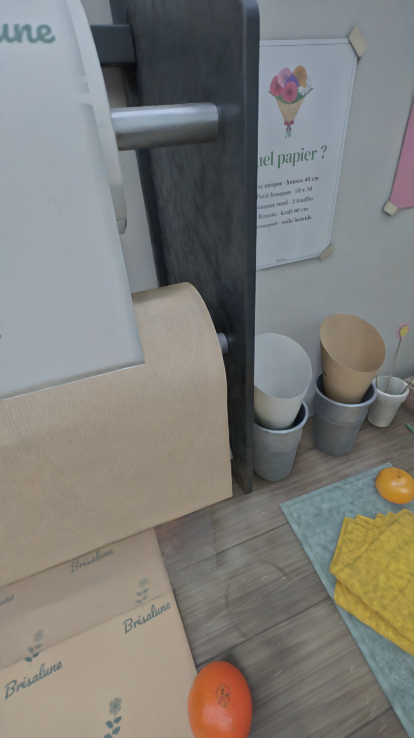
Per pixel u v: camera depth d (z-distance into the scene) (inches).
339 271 25.95
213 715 14.30
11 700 17.44
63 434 9.28
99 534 12.13
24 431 8.86
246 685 15.59
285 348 23.73
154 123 7.98
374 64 18.73
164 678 17.64
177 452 11.30
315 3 16.27
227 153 8.42
